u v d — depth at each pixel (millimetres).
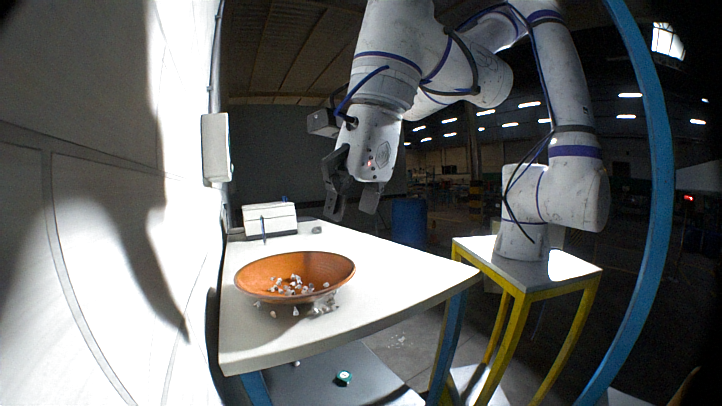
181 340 209
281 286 530
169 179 275
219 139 616
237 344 329
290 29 4071
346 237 1071
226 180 842
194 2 258
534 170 448
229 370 285
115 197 122
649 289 97
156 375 121
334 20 3894
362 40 227
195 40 364
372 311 425
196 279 370
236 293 526
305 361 1060
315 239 1069
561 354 396
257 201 4090
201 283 406
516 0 274
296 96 7997
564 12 191
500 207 3551
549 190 389
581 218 310
